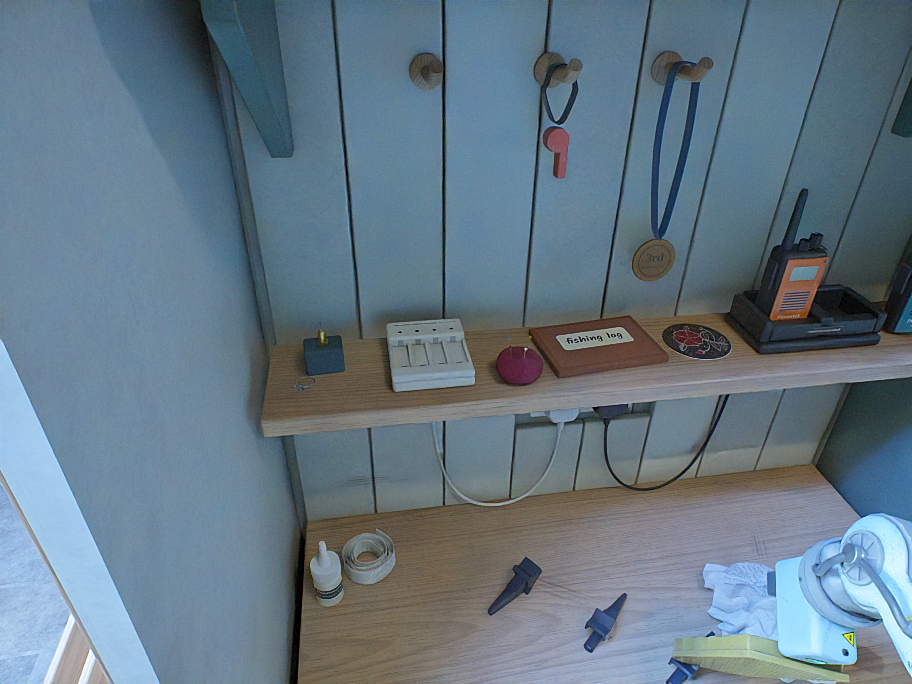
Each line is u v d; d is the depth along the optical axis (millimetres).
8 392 223
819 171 706
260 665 579
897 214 755
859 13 618
